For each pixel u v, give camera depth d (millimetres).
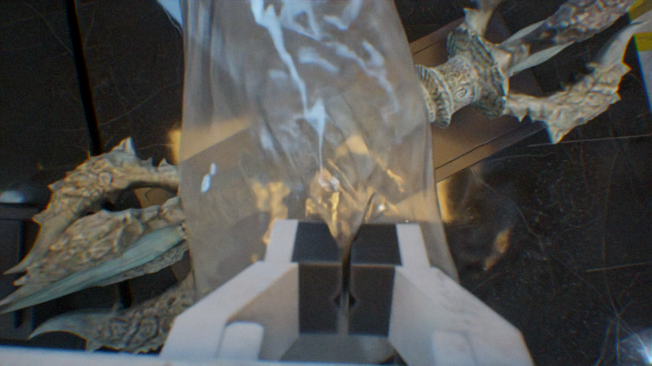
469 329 73
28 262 154
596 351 234
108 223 125
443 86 156
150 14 245
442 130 215
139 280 242
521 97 165
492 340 72
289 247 94
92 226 126
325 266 90
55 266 125
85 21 246
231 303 78
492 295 236
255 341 71
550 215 236
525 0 239
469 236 237
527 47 149
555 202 236
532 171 237
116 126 244
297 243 95
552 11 238
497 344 71
